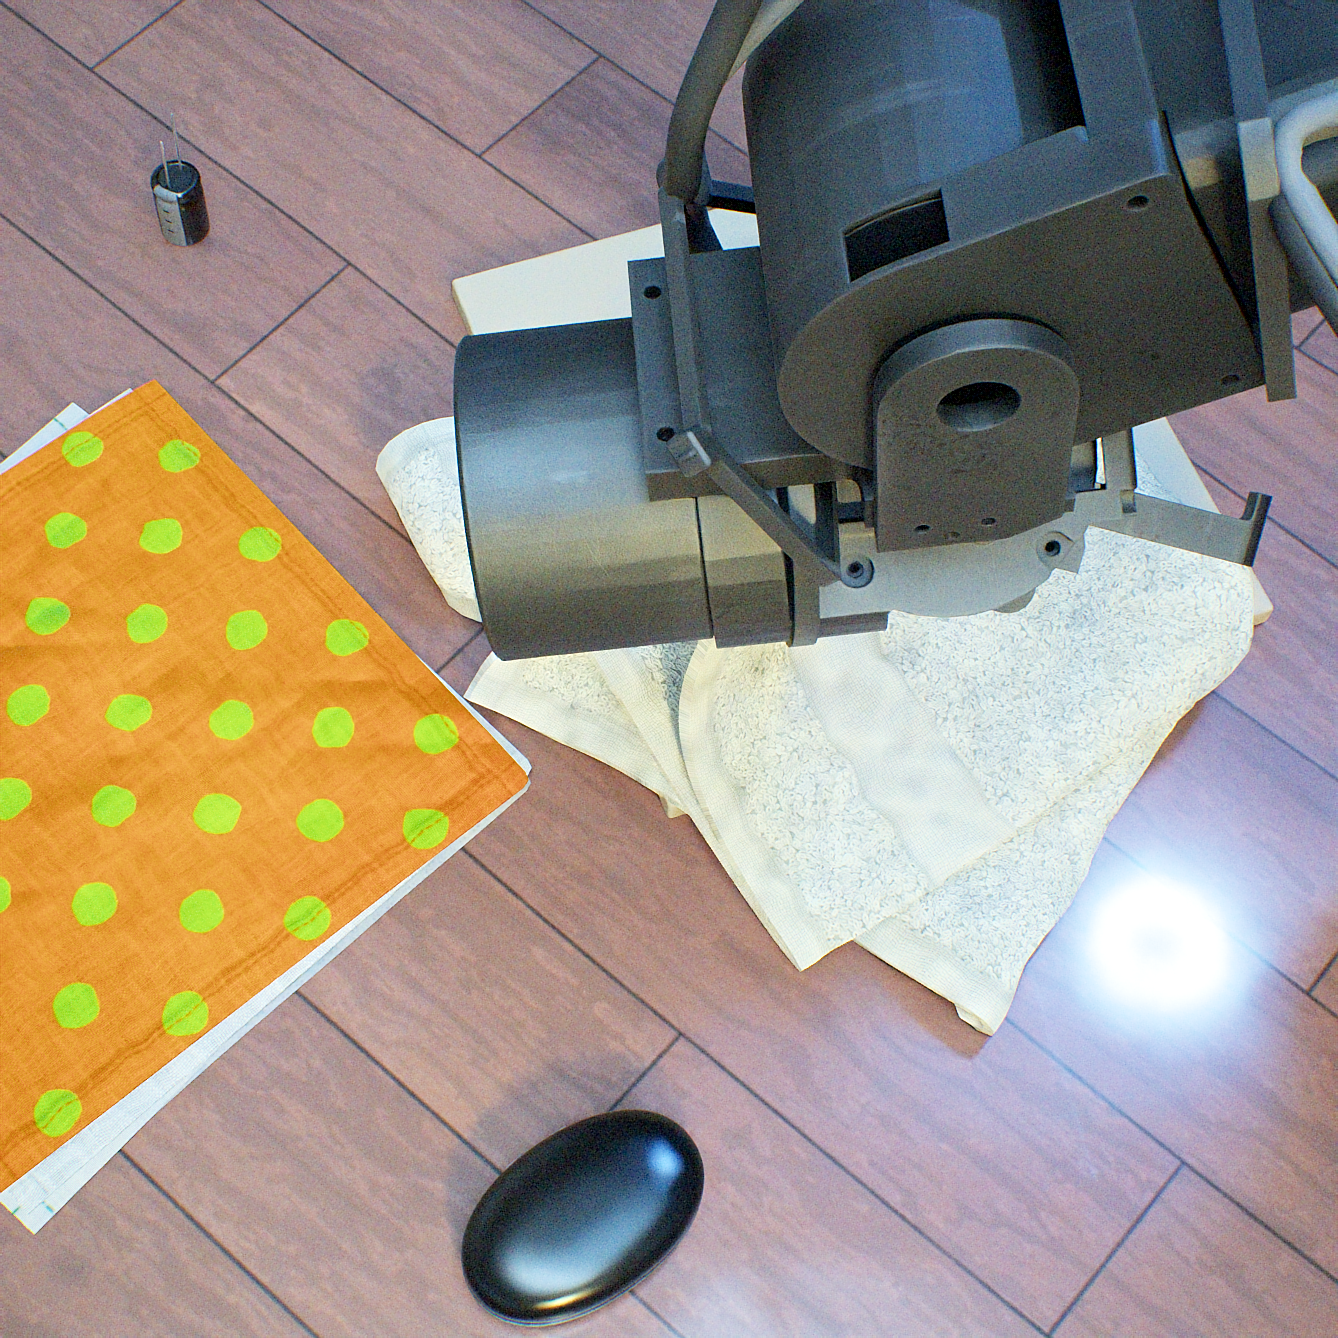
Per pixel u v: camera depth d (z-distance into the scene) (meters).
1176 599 0.624
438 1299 0.571
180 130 0.748
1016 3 0.332
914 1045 0.609
